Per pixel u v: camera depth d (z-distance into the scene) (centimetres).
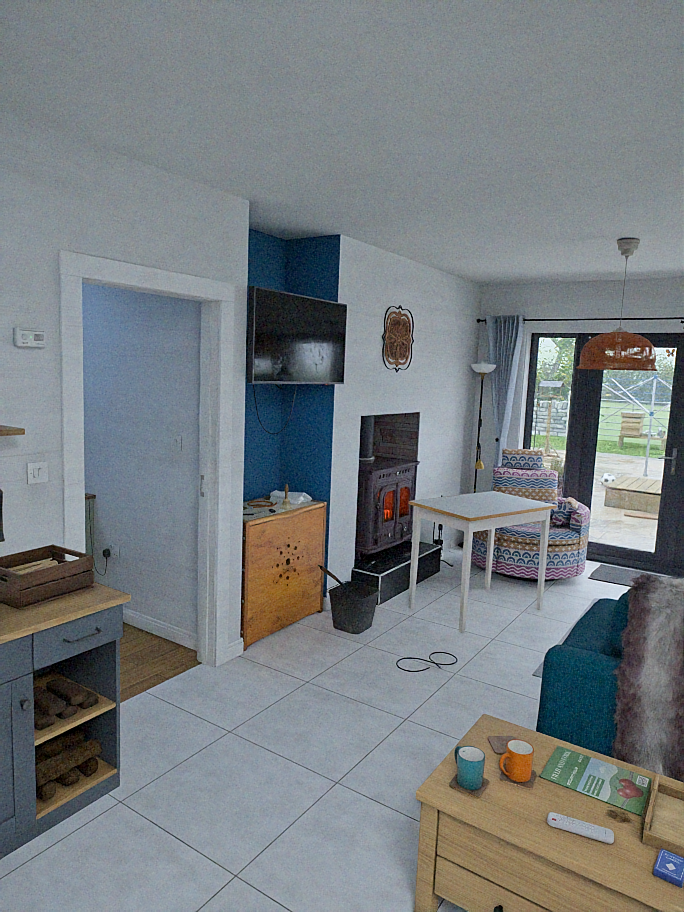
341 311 411.0
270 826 232.6
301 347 380.0
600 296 558.3
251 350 345.3
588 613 294.2
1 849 211.9
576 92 195.8
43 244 247.0
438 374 556.1
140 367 381.7
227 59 183.7
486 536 527.2
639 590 234.3
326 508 436.6
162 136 248.0
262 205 346.9
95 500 418.4
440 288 541.3
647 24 157.2
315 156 264.0
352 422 447.4
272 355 358.6
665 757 220.3
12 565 241.6
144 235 285.5
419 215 355.0
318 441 435.5
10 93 213.4
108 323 395.0
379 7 154.5
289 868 213.3
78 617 222.0
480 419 608.7
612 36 163.3
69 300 256.7
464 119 219.8
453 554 596.5
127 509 400.3
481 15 156.2
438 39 168.2
